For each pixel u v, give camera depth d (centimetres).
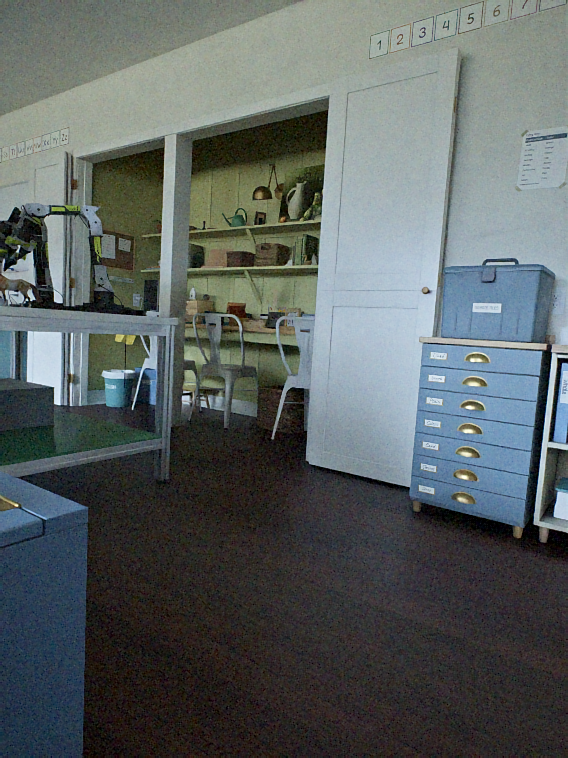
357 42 269.8
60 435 223.2
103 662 112.8
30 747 65.5
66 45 350.0
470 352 203.5
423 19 249.1
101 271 246.7
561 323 221.2
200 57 334.0
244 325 382.3
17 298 479.3
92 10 308.5
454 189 244.6
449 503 211.2
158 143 369.9
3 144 481.8
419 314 246.9
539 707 106.9
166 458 239.4
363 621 135.1
